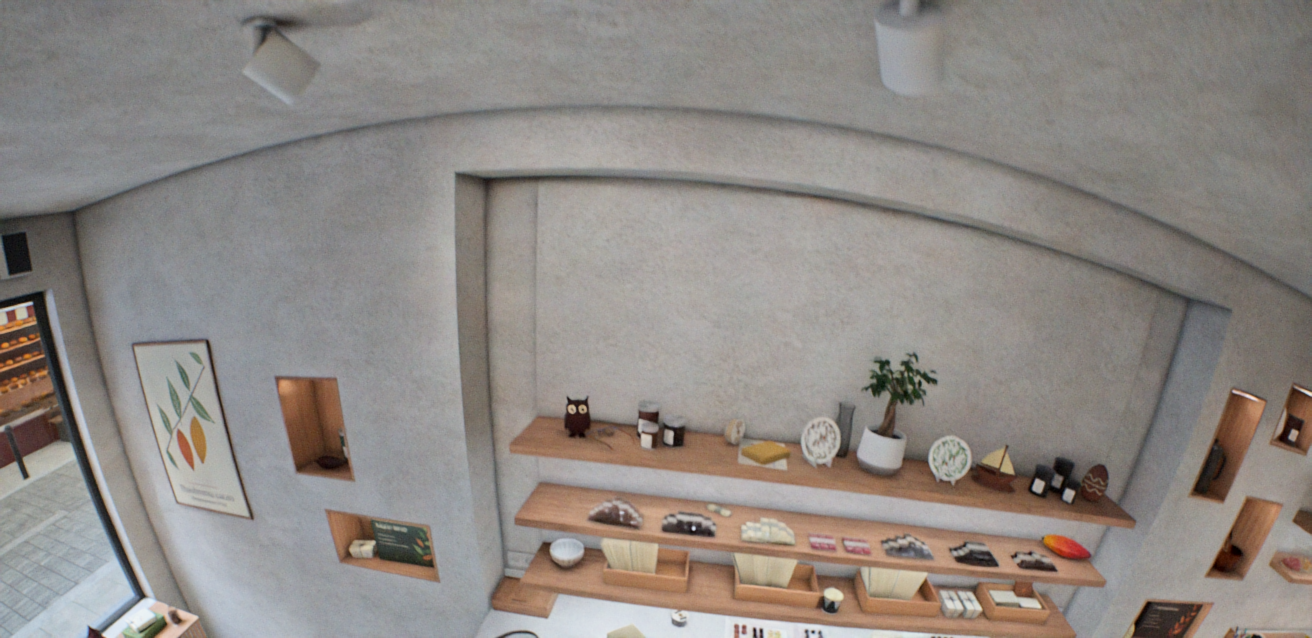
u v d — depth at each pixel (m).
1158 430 1.759
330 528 2.230
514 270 1.862
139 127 0.811
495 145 1.424
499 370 2.059
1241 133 0.469
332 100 1.042
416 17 0.642
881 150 1.322
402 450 1.986
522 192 1.719
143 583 2.441
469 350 1.854
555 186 1.684
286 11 0.512
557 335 1.950
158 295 1.737
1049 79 0.616
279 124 1.164
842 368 1.892
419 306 1.701
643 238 1.750
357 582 2.374
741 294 1.810
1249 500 1.823
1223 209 0.838
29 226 1.307
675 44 0.827
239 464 2.129
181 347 1.848
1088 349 1.704
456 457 1.974
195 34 0.484
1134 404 1.785
